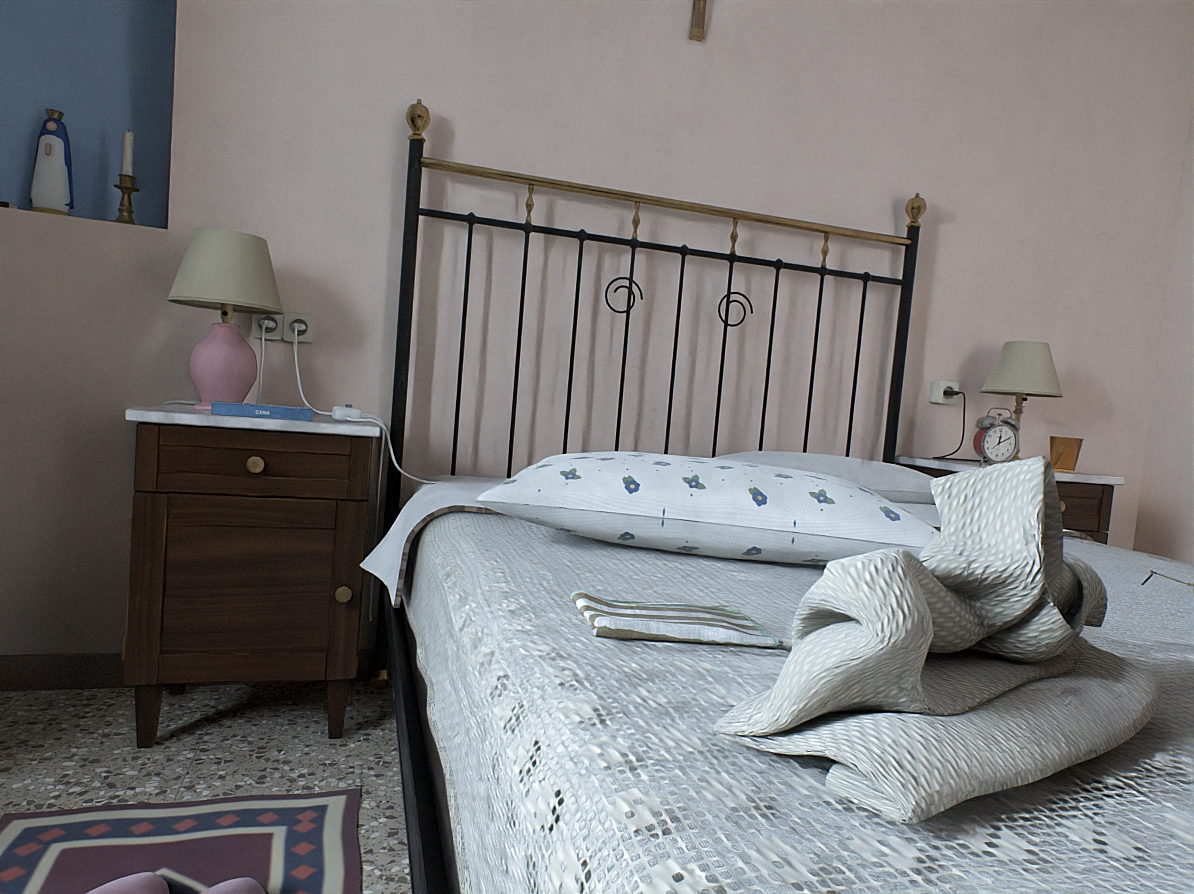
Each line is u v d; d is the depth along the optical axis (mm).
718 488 976
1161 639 798
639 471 1007
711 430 2159
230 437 1468
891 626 402
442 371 1938
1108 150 2469
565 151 1980
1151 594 1076
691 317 2115
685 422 2135
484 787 528
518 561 948
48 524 1723
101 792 1345
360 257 1861
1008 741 425
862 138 2218
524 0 1921
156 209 1926
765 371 2192
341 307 1858
